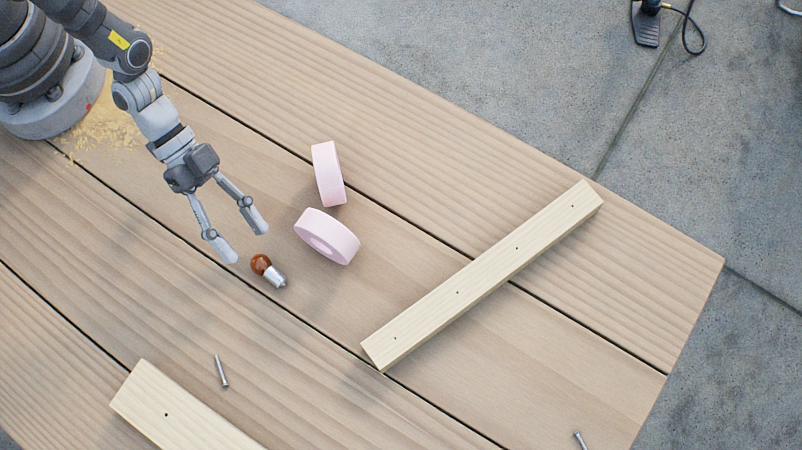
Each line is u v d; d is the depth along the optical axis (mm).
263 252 783
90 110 859
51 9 561
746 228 1565
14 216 812
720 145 1643
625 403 708
